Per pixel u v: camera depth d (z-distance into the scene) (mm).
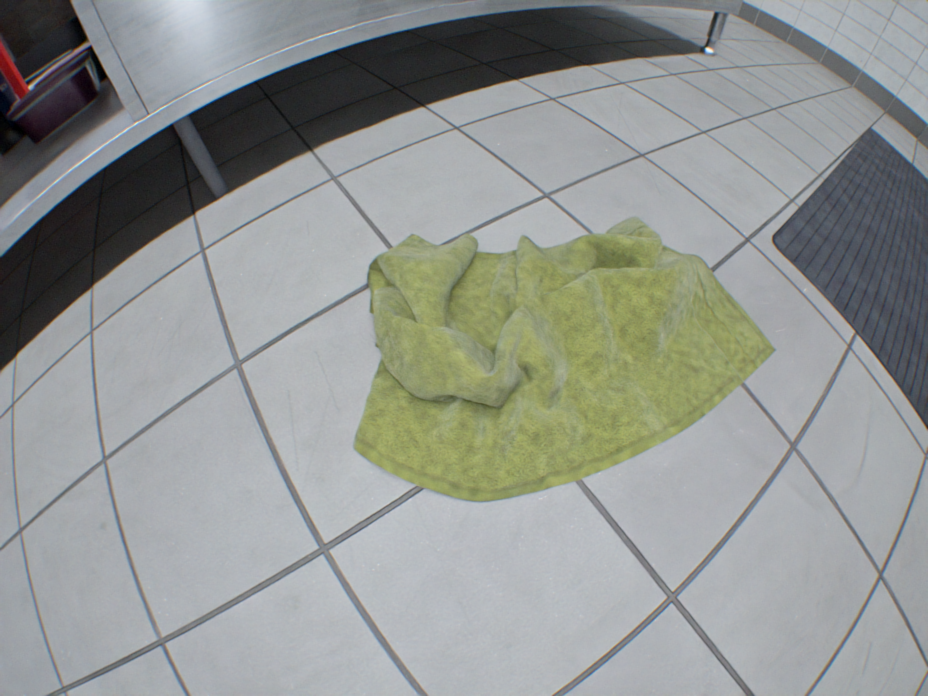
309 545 270
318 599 251
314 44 349
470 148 493
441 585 260
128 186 504
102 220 465
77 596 219
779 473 293
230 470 295
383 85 599
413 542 275
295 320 364
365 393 330
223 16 257
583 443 305
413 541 275
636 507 286
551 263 347
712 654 225
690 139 537
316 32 337
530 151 492
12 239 240
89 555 241
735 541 268
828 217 467
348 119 541
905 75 743
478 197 444
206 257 408
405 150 492
